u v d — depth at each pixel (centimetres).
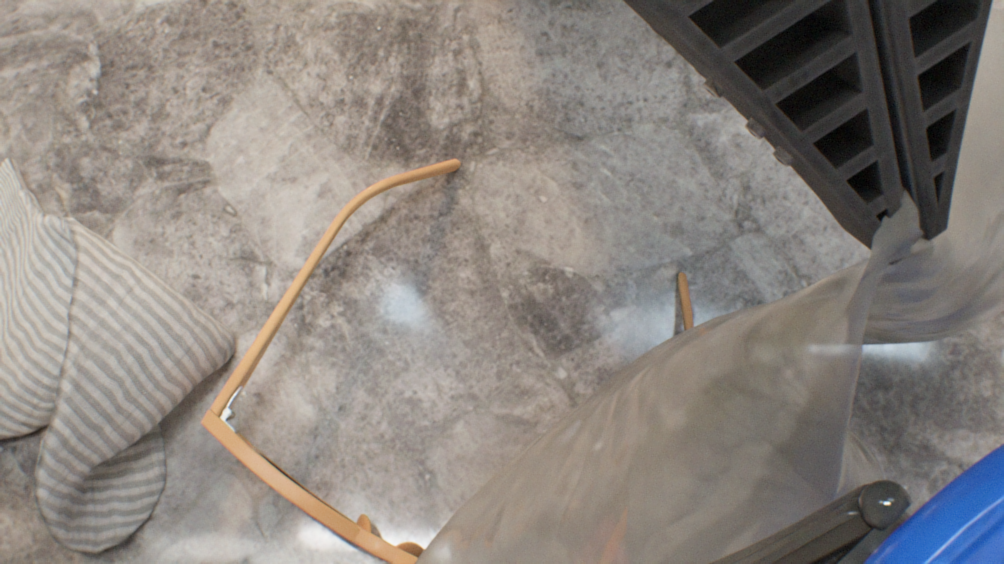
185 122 51.8
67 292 46.2
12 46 52.9
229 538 47.2
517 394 48.5
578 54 52.3
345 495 47.6
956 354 48.6
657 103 51.7
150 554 47.1
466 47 52.5
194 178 51.1
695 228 50.2
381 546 44.2
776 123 19.3
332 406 48.5
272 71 52.3
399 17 52.9
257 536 47.2
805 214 50.3
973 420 47.9
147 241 50.4
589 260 49.9
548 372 48.7
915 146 20.9
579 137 51.3
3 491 47.8
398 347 49.1
